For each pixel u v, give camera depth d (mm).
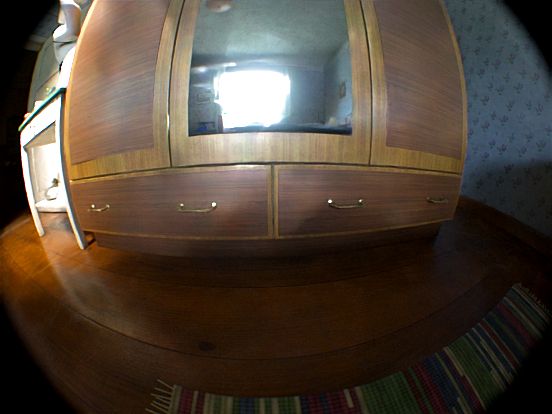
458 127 455
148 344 232
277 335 314
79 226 463
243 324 339
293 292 445
